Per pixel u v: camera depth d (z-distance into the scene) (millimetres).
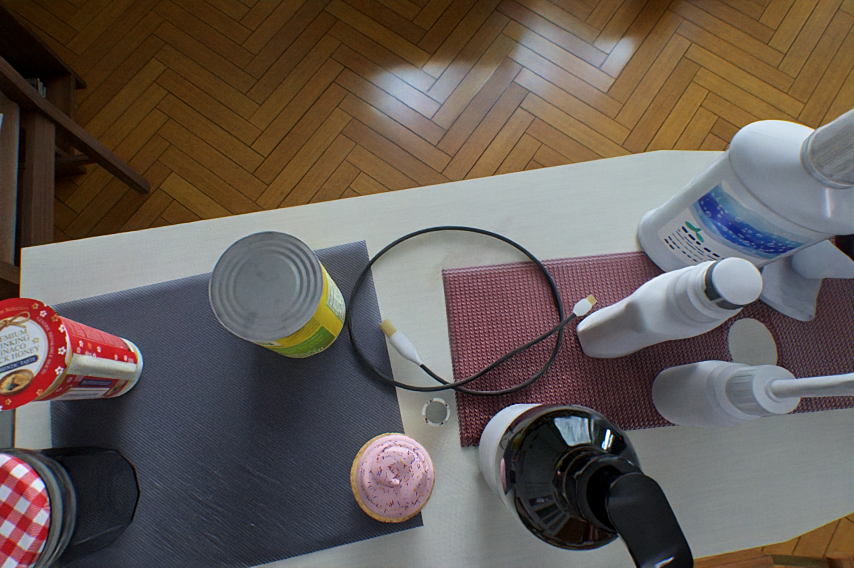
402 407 414
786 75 1474
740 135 306
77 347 334
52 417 411
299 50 1496
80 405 414
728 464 403
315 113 1444
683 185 464
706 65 1483
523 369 421
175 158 1408
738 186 318
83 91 1462
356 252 447
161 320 431
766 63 1486
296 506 395
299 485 398
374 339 427
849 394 248
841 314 433
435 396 416
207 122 1436
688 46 1500
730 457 404
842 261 378
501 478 263
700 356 424
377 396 416
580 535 237
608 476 204
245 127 1432
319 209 458
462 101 1453
